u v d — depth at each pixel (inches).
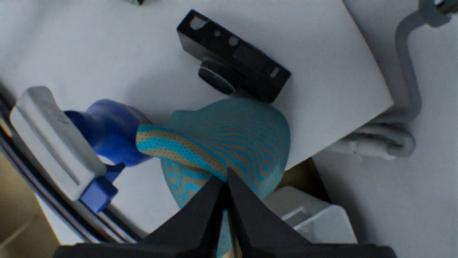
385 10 13.51
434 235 17.54
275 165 9.91
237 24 14.29
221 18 14.25
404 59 11.50
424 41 11.75
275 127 10.46
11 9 13.68
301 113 14.46
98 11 13.97
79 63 13.97
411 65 11.63
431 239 18.15
